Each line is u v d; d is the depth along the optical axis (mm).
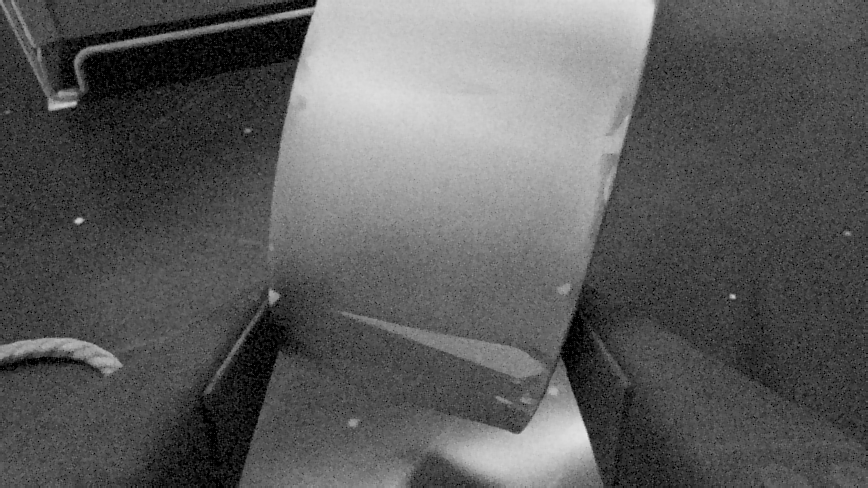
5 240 331
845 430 262
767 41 496
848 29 513
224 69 454
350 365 119
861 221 351
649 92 441
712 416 75
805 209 358
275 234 102
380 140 94
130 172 371
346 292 104
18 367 276
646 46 92
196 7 433
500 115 92
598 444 98
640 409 83
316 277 104
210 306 302
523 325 99
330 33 95
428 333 105
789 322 301
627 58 92
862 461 67
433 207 95
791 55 481
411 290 101
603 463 95
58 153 383
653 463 78
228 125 406
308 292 106
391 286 101
